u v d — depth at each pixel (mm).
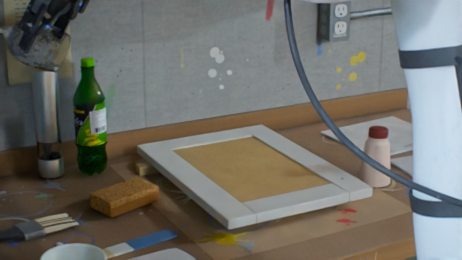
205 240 1320
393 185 1546
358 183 1459
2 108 1554
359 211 1432
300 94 1878
